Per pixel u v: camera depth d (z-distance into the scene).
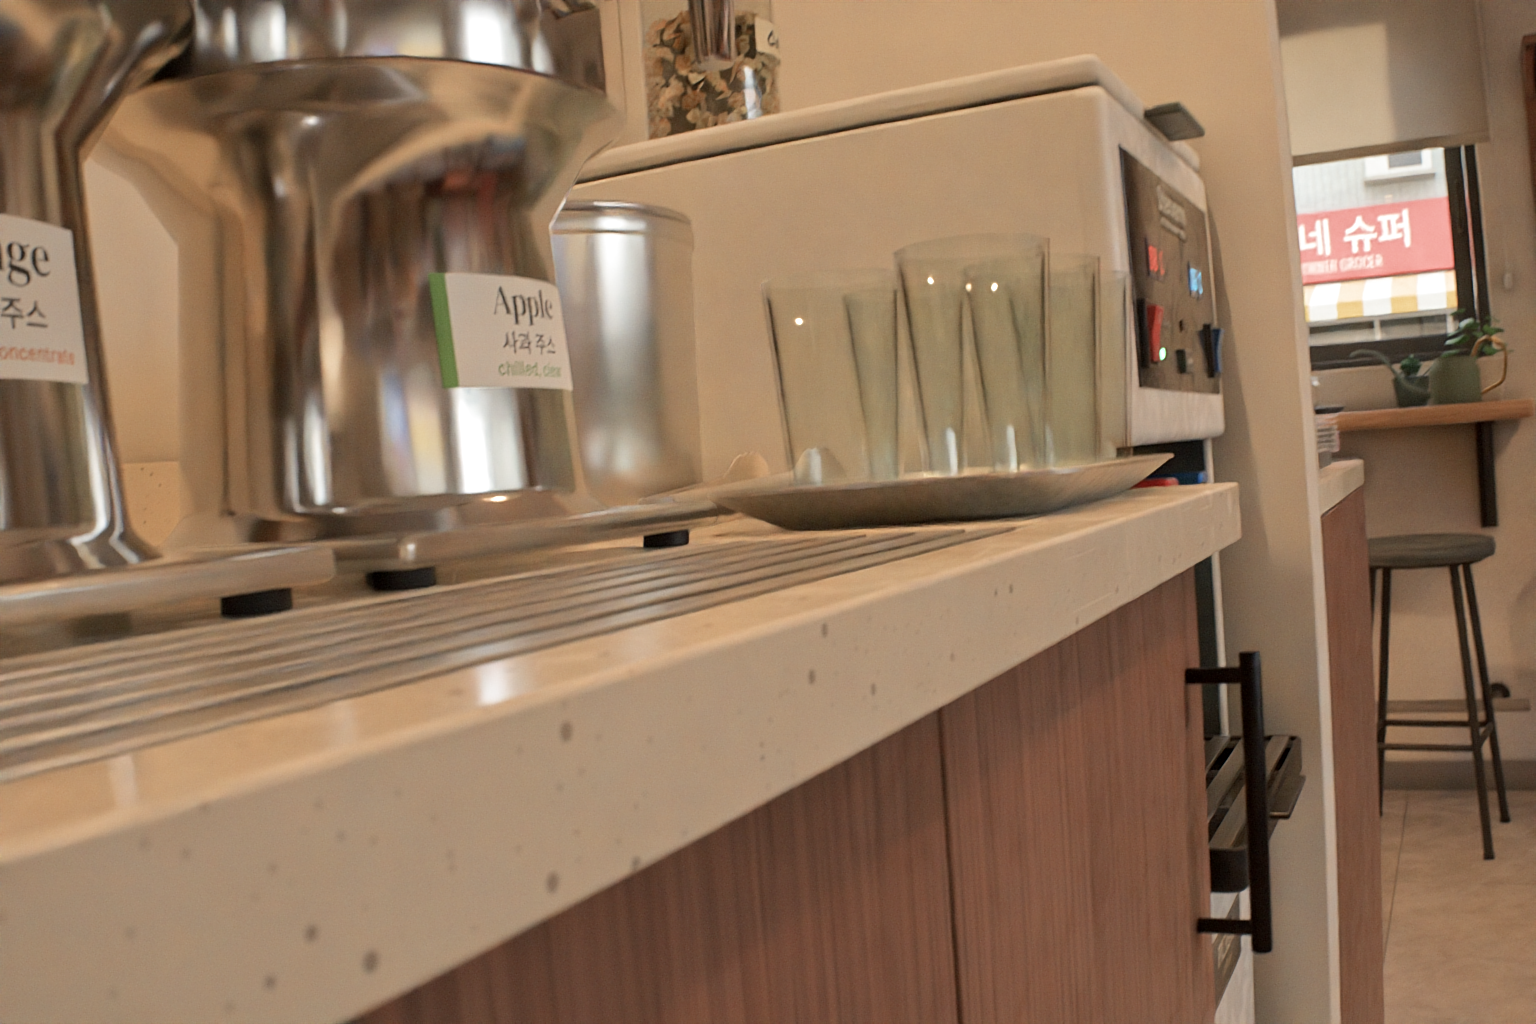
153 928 0.121
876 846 0.329
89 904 0.115
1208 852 0.717
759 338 0.851
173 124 0.410
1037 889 0.442
